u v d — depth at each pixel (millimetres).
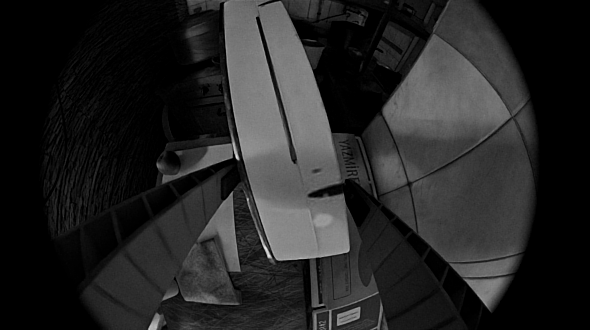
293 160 56
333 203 56
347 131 491
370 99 562
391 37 1421
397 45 1381
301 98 54
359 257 235
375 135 358
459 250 85
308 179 57
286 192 60
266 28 52
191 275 174
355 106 505
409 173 239
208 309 166
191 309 154
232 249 239
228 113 59
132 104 478
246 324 163
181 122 816
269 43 53
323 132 54
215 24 414
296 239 62
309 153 56
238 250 240
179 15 536
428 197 183
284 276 226
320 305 211
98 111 221
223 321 157
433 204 168
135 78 435
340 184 55
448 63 92
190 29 361
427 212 180
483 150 67
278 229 62
